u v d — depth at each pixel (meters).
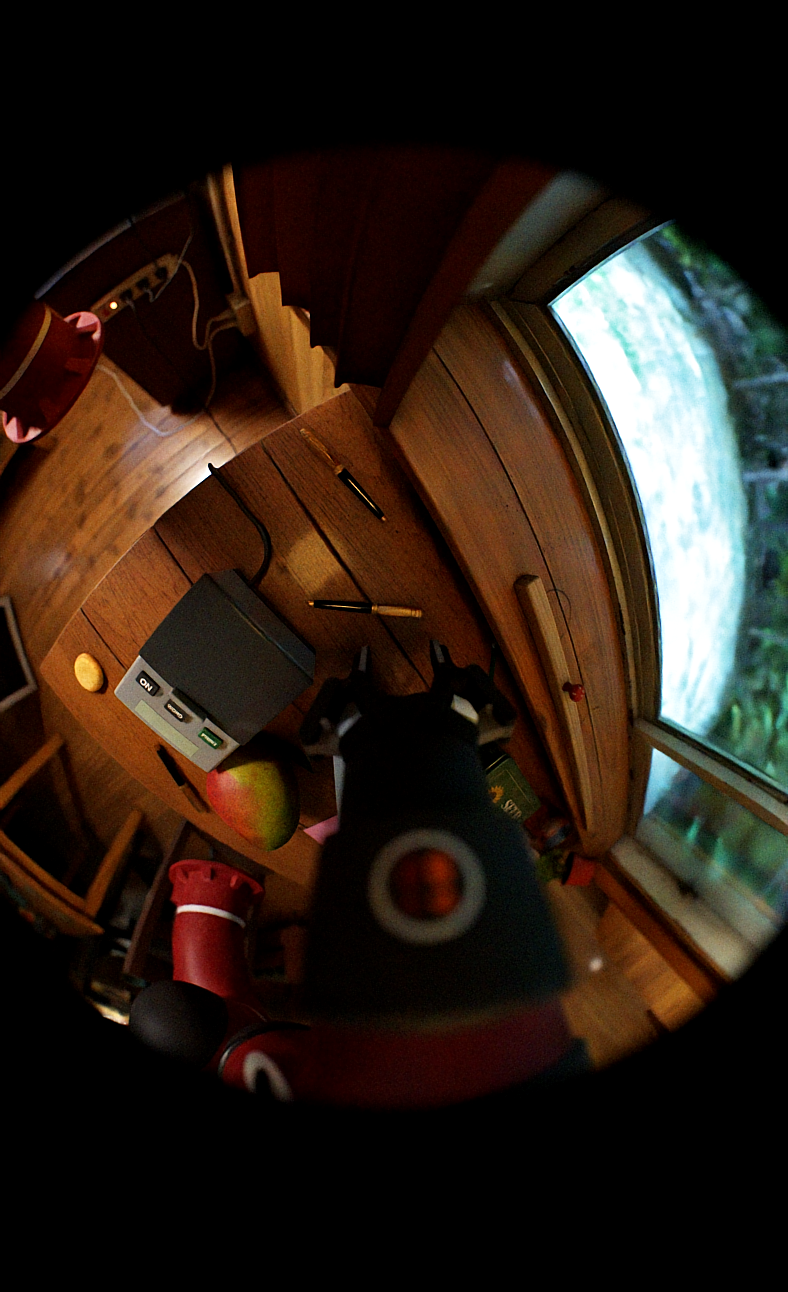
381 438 0.276
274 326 0.400
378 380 0.181
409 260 0.069
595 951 0.869
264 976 1.038
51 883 0.323
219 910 0.297
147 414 0.654
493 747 0.381
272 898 1.413
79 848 0.920
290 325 0.351
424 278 0.080
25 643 0.660
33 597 0.645
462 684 0.199
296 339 0.379
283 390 0.715
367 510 0.294
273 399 0.783
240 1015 0.110
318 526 0.286
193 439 0.743
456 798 0.092
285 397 0.736
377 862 0.051
